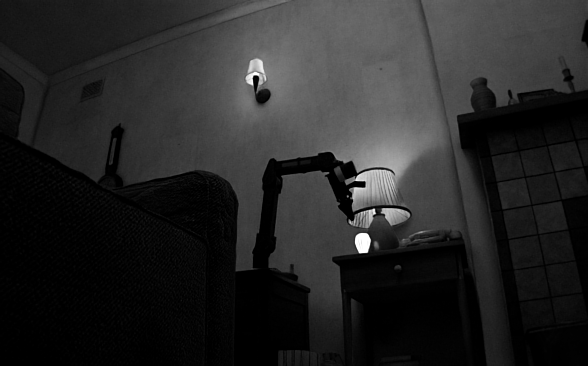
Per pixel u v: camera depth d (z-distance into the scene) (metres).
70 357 0.464
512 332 1.330
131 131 2.997
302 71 2.631
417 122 2.226
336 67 2.550
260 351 1.536
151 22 3.125
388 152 2.223
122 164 2.905
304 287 1.941
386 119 2.299
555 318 1.295
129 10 3.003
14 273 0.423
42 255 0.461
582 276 1.310
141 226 0.636
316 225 2.216
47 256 0.467
